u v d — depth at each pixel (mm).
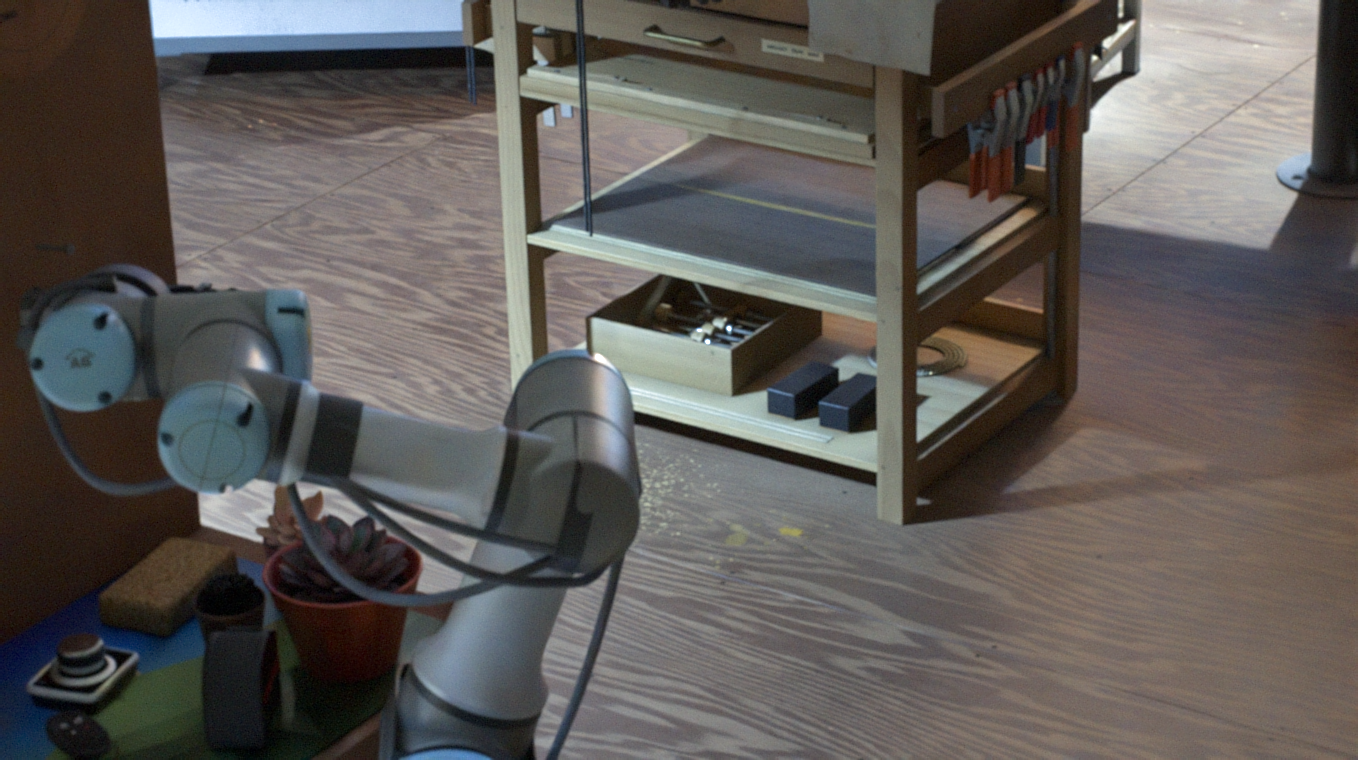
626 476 1913
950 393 4861
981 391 4864
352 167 6041
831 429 4755
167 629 2529
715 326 5030
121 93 2522
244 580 2493
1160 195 5800
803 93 4656
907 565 4550
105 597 2541
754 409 4829
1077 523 4652
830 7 4398
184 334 1968
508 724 2060
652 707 4214
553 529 1905
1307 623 4368
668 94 4632
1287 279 5438
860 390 4779
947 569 4536
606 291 5472
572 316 5380
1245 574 4499
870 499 4739
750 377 4905
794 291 4639
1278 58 6453
